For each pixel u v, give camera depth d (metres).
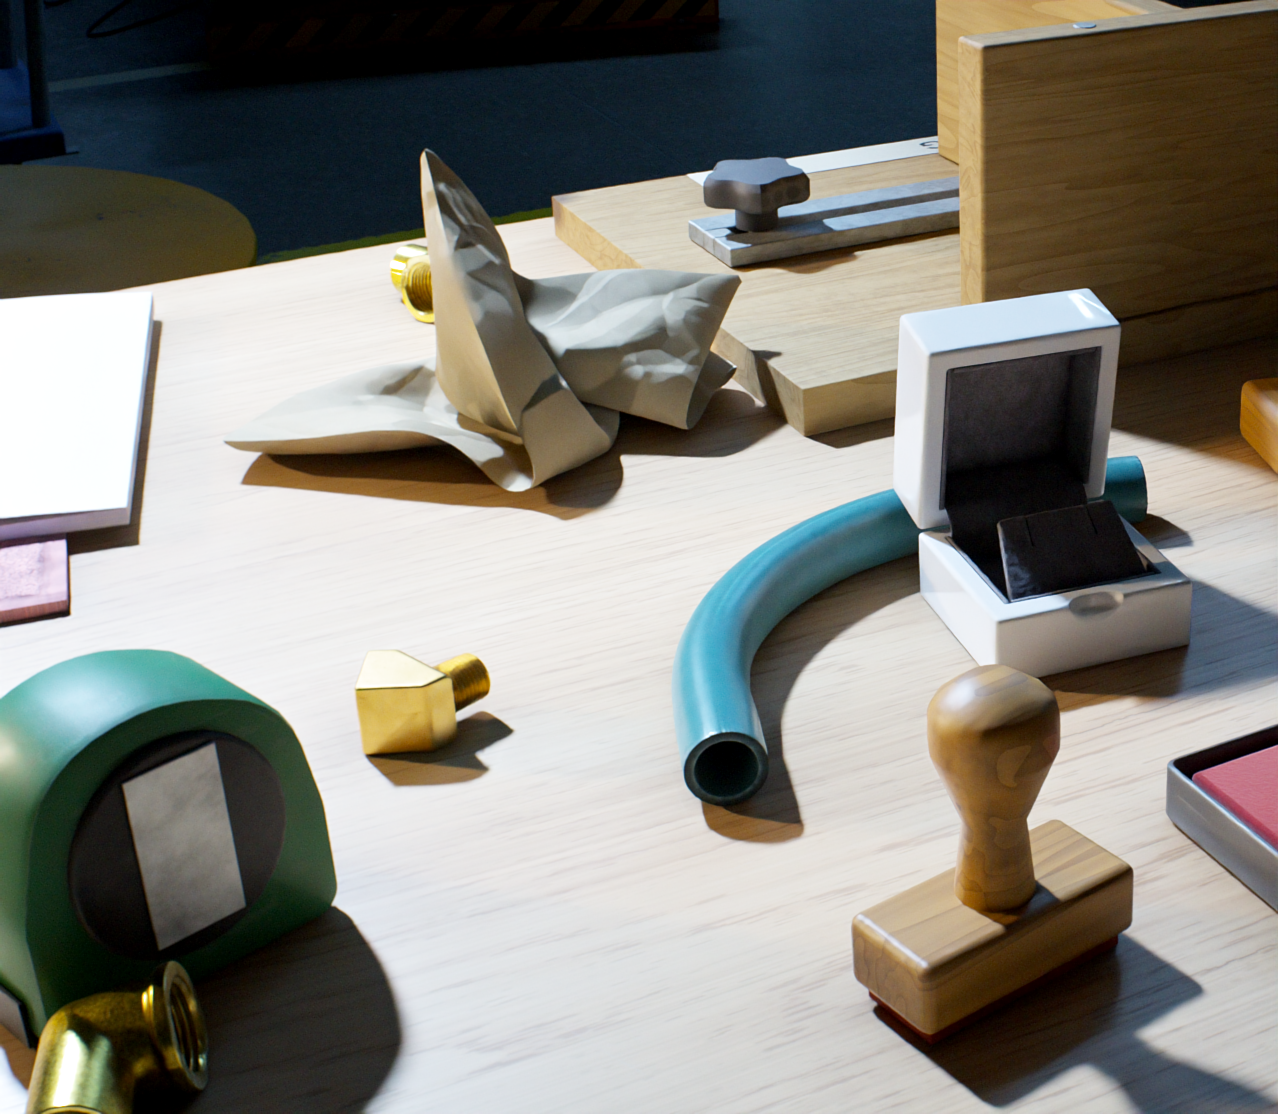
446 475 0.709
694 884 0.501
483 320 0.690
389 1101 0.428
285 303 0.860
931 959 0.442
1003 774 0.438
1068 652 0.594
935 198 0.921
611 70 4.762
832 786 0.541
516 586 0.637
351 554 0.654
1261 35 0.794
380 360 0.803
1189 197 0.801
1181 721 0.574
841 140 4.250
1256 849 0.495
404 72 4.740
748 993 0.464
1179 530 0.681
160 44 5.001
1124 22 0.768
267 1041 0.443
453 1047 0.444
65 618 0.612
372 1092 0.430
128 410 0.729
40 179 2.428
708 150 4.174
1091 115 0.765
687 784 0.526
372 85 4.632
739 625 0.579
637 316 0.744
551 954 0.475
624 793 0.536
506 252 0.725
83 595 0.625
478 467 0.712
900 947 0.446
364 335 0.827
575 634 0.611
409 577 0.641
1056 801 0.537
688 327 0.743
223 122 4.350
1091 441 0.638
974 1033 0.454
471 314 0.690
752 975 0.470
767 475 0.714
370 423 0.701
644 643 0.607
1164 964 0.477
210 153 4.137
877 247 0.877
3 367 0.756
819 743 0.560
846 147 4.204
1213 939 0.486
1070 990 0.468
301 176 3.994
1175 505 0.697
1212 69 0.787
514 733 0.561
